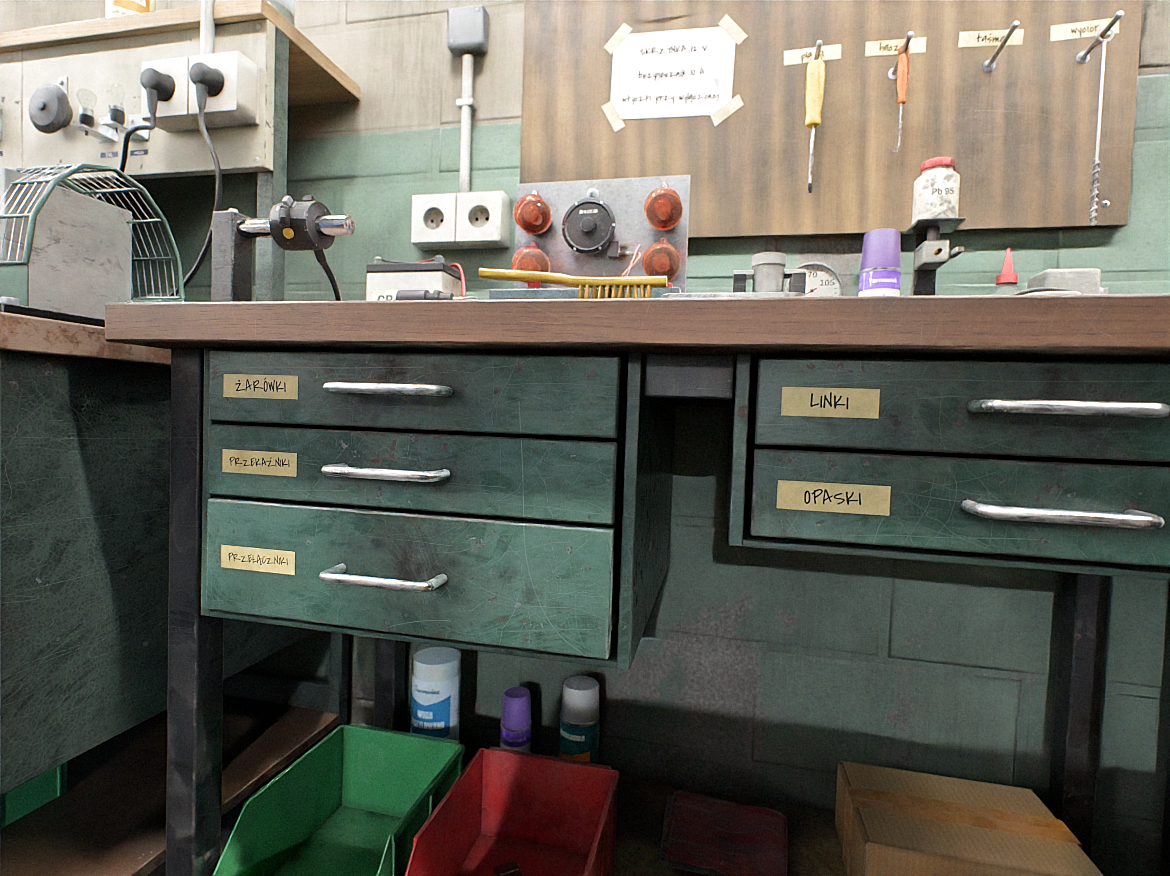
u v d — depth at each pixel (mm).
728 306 487
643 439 589
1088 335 432
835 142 949
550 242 947
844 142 946
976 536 481
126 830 815
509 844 865
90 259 770
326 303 569
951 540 485
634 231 917
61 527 658
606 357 544
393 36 1132
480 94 1095
